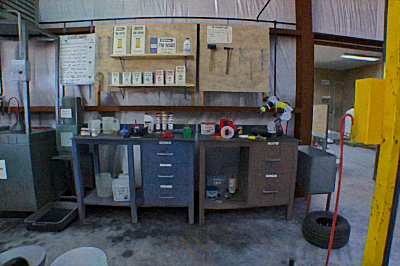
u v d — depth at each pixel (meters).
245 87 2.705
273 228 2.164
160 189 2.200
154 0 2.738
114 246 1.785
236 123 2.975
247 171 2.273
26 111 1.992
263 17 2.851
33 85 2.753
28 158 2.014
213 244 1.903
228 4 2.801
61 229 1.932
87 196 2.382
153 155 2.160
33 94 2.771
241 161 2.594
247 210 2.588
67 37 2.507
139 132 2.249
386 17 0.765
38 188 2.116
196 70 2.863
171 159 2.174
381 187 0.775
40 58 2.714
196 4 2.775
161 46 2.444
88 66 2.565
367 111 0.782
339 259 1.617
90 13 2.707
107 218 2.263
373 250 0.791
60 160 2.551
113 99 2.858
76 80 2.573
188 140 2.139
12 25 2.041
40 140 2.171
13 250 1.122
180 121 2.933
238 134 2.595
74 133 2.347
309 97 2.780
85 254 1.218
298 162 2.521
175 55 2.422
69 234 1.889
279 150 2.206
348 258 1.621
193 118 2.942
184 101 2.924
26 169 2.024
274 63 2.694
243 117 2.978
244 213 2.512
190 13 2.792
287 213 2.295
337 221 1.911
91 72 2.575
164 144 2.155
